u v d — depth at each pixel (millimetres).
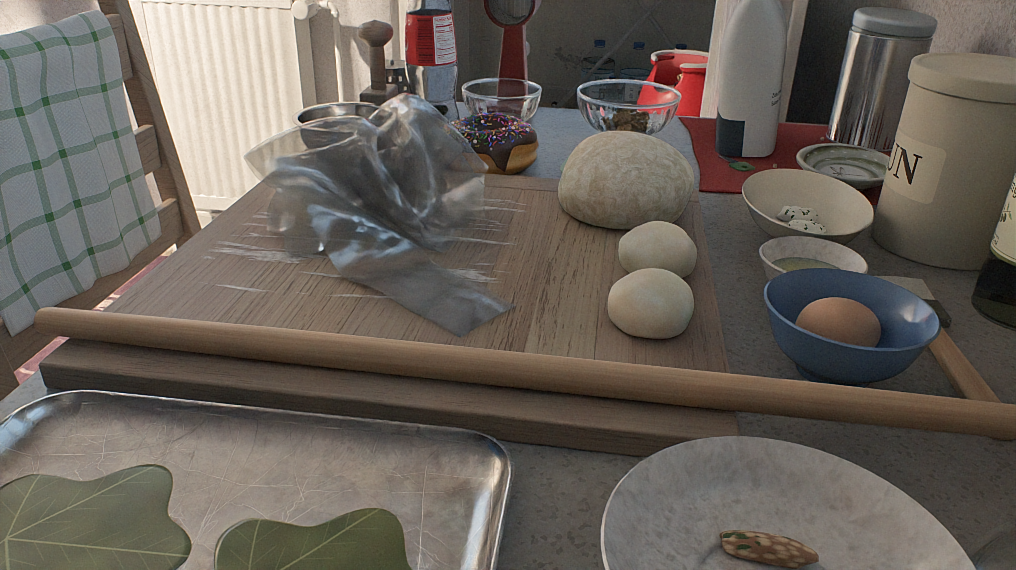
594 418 419
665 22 3628
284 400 438
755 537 346
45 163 799
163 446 413
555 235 627
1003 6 799
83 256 860
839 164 807
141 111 993
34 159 787
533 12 935
